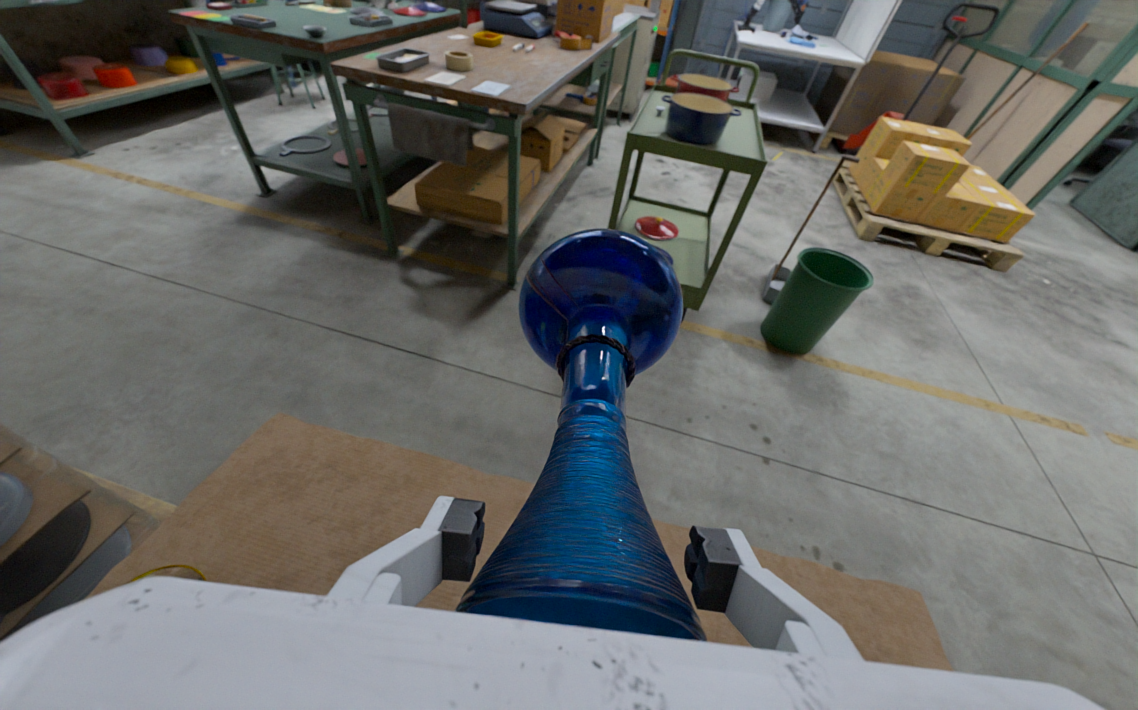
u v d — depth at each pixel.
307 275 1.987
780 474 1.502
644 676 0.070
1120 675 1.166
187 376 1.518
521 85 1.601
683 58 5.066
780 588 0.102
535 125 2.486
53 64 2.793
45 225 2.035
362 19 2.099
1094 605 1.295
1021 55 3.334
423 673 0.067
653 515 1.343
